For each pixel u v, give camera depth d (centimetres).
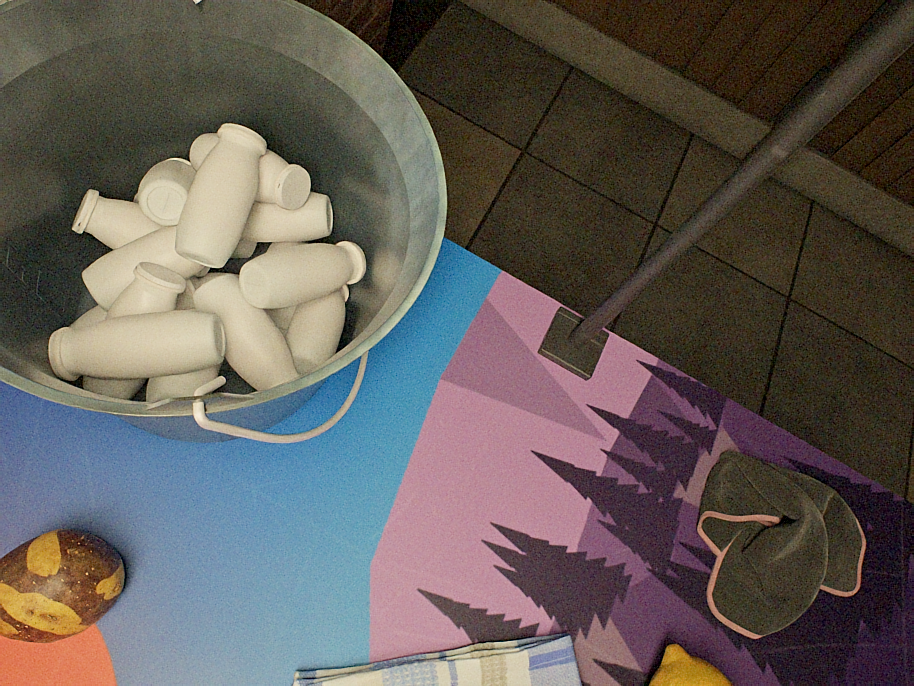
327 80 50.8
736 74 198.3
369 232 55.3
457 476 60.8
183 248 47.6
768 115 204.4
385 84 48.1
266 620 52.4
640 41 203.4
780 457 69.9
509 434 63.7
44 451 53.7
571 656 54.4
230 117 56.0
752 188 44.2
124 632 49.8
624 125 212.8
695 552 63.2
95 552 46.7
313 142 55.8
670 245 51.4
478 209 185.1
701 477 66.7
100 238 52.8
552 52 218.0
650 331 181.2
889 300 207.7
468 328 67.6
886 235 216.4
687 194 206.4
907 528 69.9
